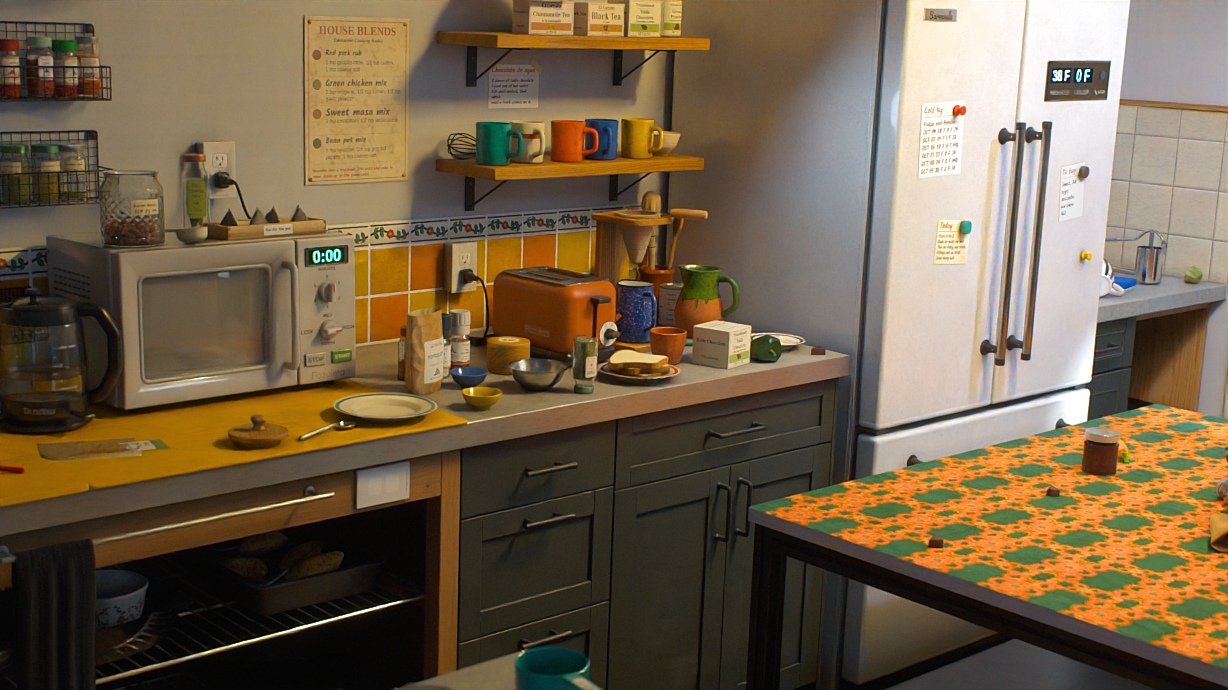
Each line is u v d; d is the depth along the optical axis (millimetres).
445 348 3407
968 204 3909
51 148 3098
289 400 3172
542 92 3958
